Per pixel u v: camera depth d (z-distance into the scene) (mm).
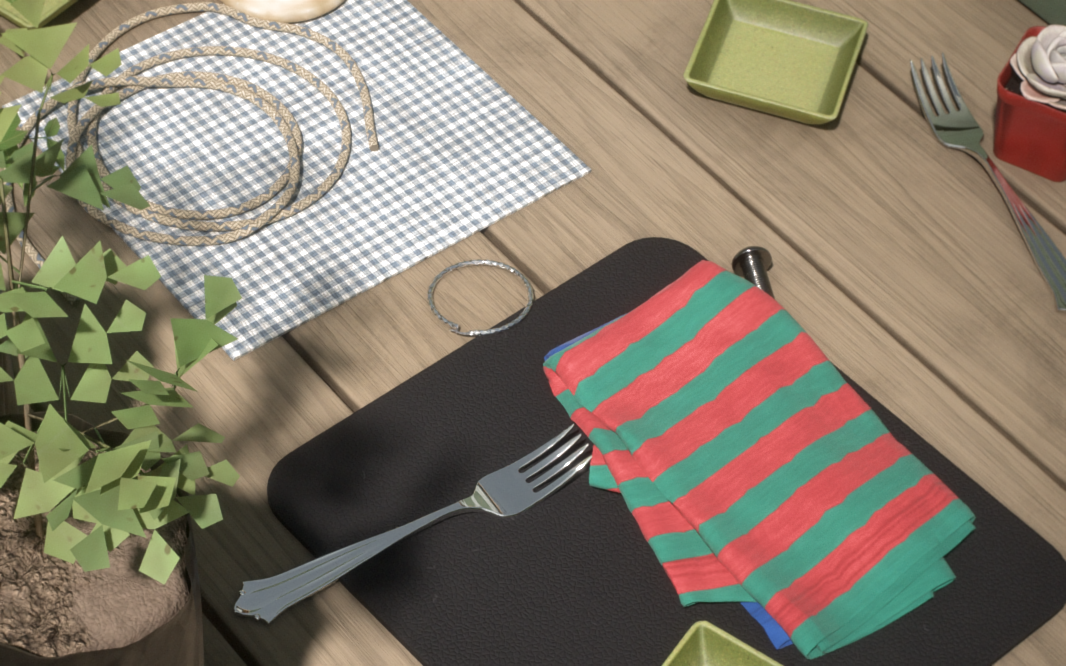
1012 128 1338
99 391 831
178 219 1302
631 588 1170
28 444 772
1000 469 1229
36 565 930
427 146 1350
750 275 1283
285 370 1250
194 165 1334
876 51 1415
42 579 926
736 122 1375
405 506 1195
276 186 1320
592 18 1423
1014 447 1238
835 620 1152
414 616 1156
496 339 1263
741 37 1410
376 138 1347
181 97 1366
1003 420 1249
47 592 924
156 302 1275
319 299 1278
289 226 1309
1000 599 1175
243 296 1277
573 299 1282
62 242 825
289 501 1194
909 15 1435
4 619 916
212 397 1237
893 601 1162
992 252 1321
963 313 1293
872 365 1268
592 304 1280
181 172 1330
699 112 1378
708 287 1232
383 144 1350
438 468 1210
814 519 1170
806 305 1291
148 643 922
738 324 1227
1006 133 1344
